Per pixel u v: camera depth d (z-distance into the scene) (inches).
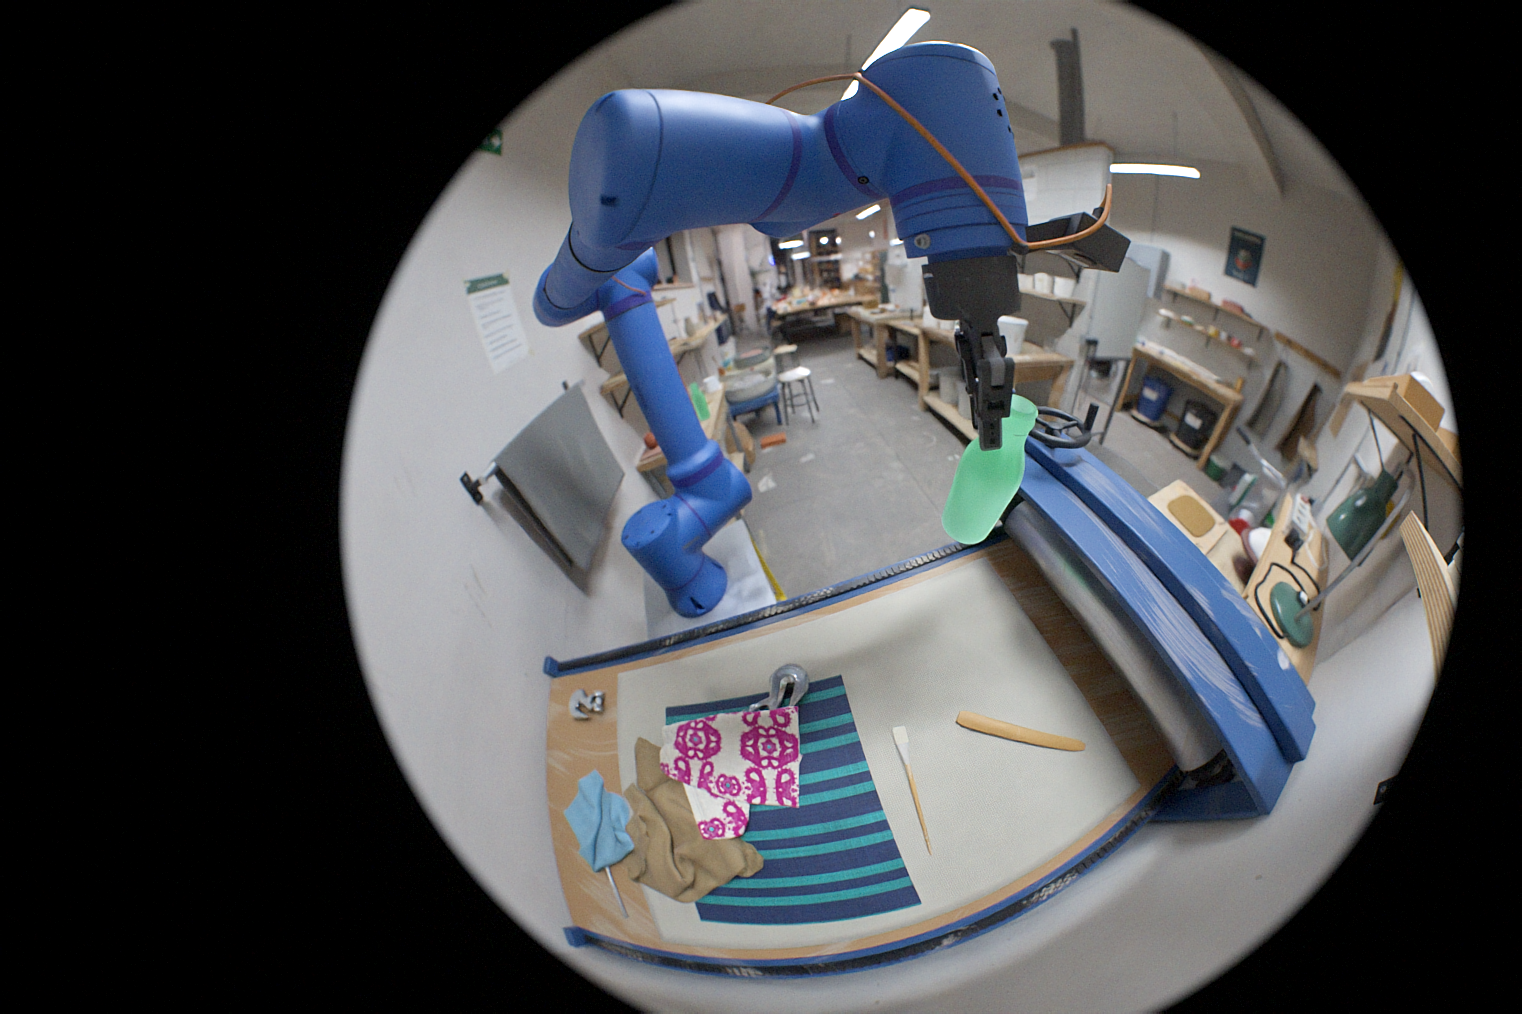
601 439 30.05
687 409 22.61
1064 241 5.44
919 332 94.26
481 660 7.41
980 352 8.12
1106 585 12.45
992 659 18.01
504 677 9.17
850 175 5.29
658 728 13.66
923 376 104.16
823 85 30.88
